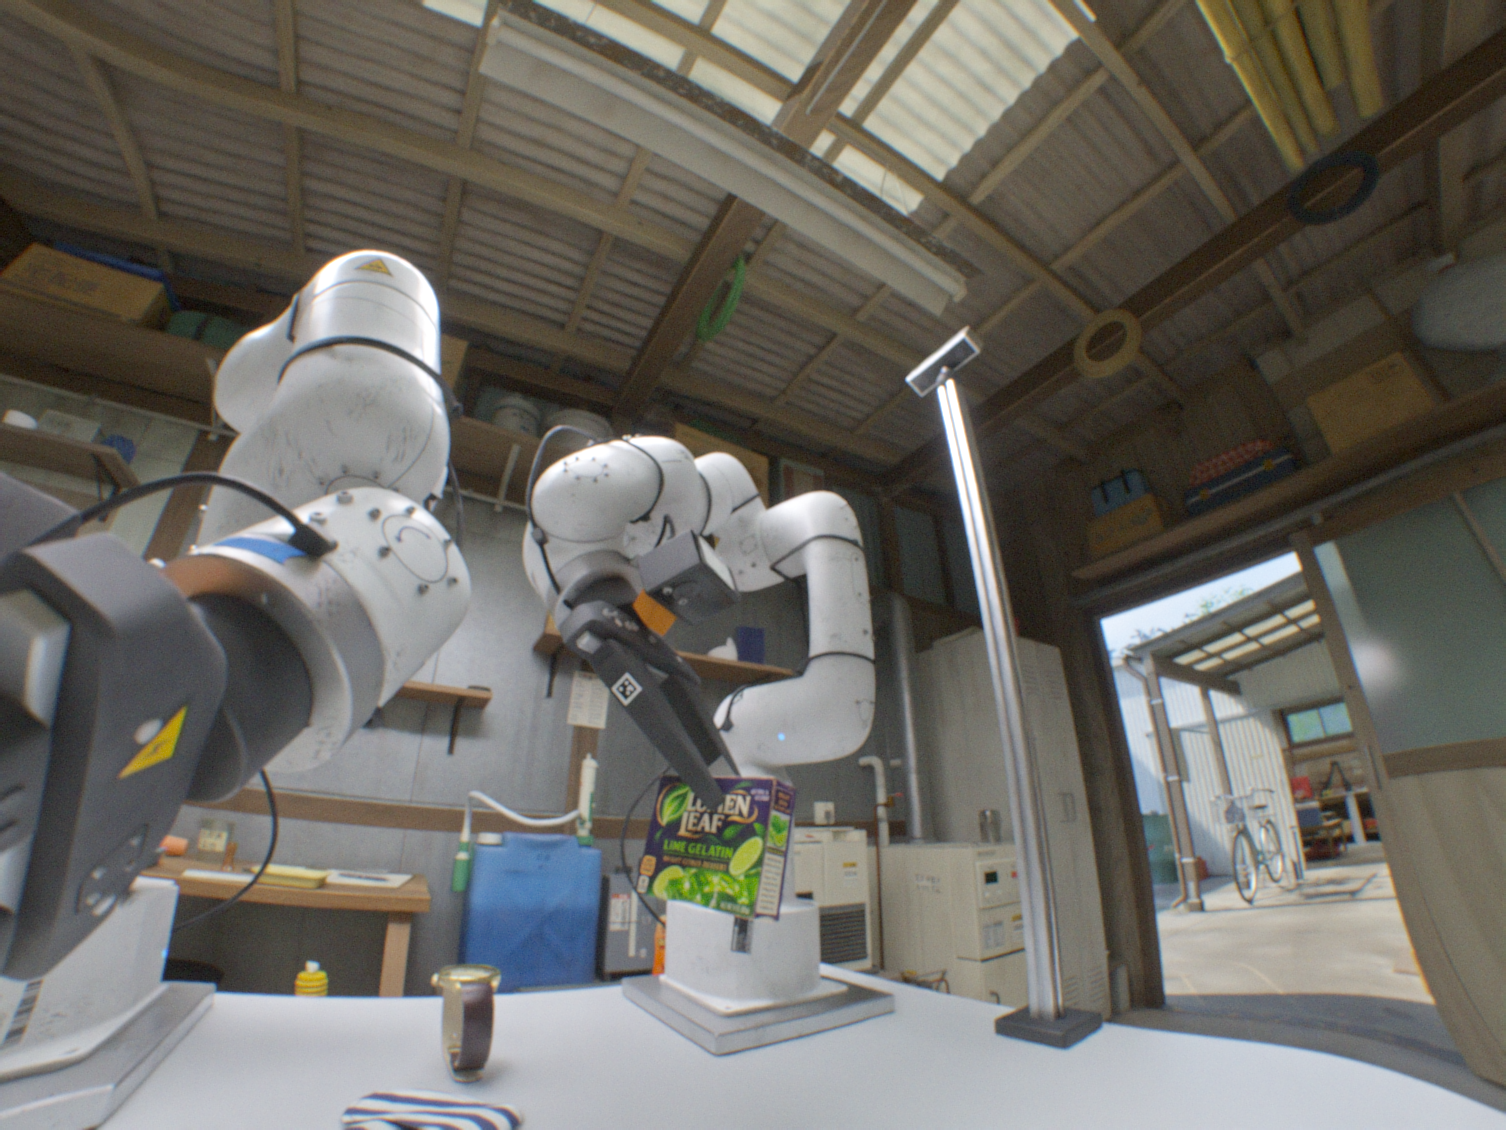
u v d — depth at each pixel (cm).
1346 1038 150.8
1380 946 233.4
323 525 17.2
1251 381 238.9
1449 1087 124.9
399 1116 20.8
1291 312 199.7
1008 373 260.7
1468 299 148.5
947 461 285.1
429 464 25.0
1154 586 269.1
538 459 43.4
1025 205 179.3
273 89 122.5
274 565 14.4
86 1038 21.7
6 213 129.3
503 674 179.8
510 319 211.3
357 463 22.6
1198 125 144.1
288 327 28.7
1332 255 182.6
